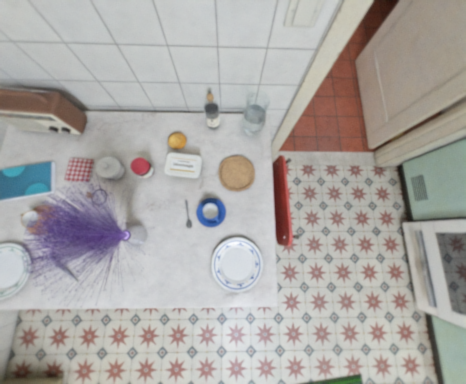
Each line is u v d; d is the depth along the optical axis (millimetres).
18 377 1270
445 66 1090
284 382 1304
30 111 672
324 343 1359
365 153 1666
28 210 755
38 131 825
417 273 1379
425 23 1202
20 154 801
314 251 1488
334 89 1797
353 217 1551
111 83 735
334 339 1366
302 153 1651
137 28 536
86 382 1274
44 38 564
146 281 713
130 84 740
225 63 647
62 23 523
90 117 845
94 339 1326
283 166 775
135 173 736
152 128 842
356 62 1836
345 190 1596
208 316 1375
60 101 697
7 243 728
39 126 763
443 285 1204
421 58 1226
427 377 1332
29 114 681
